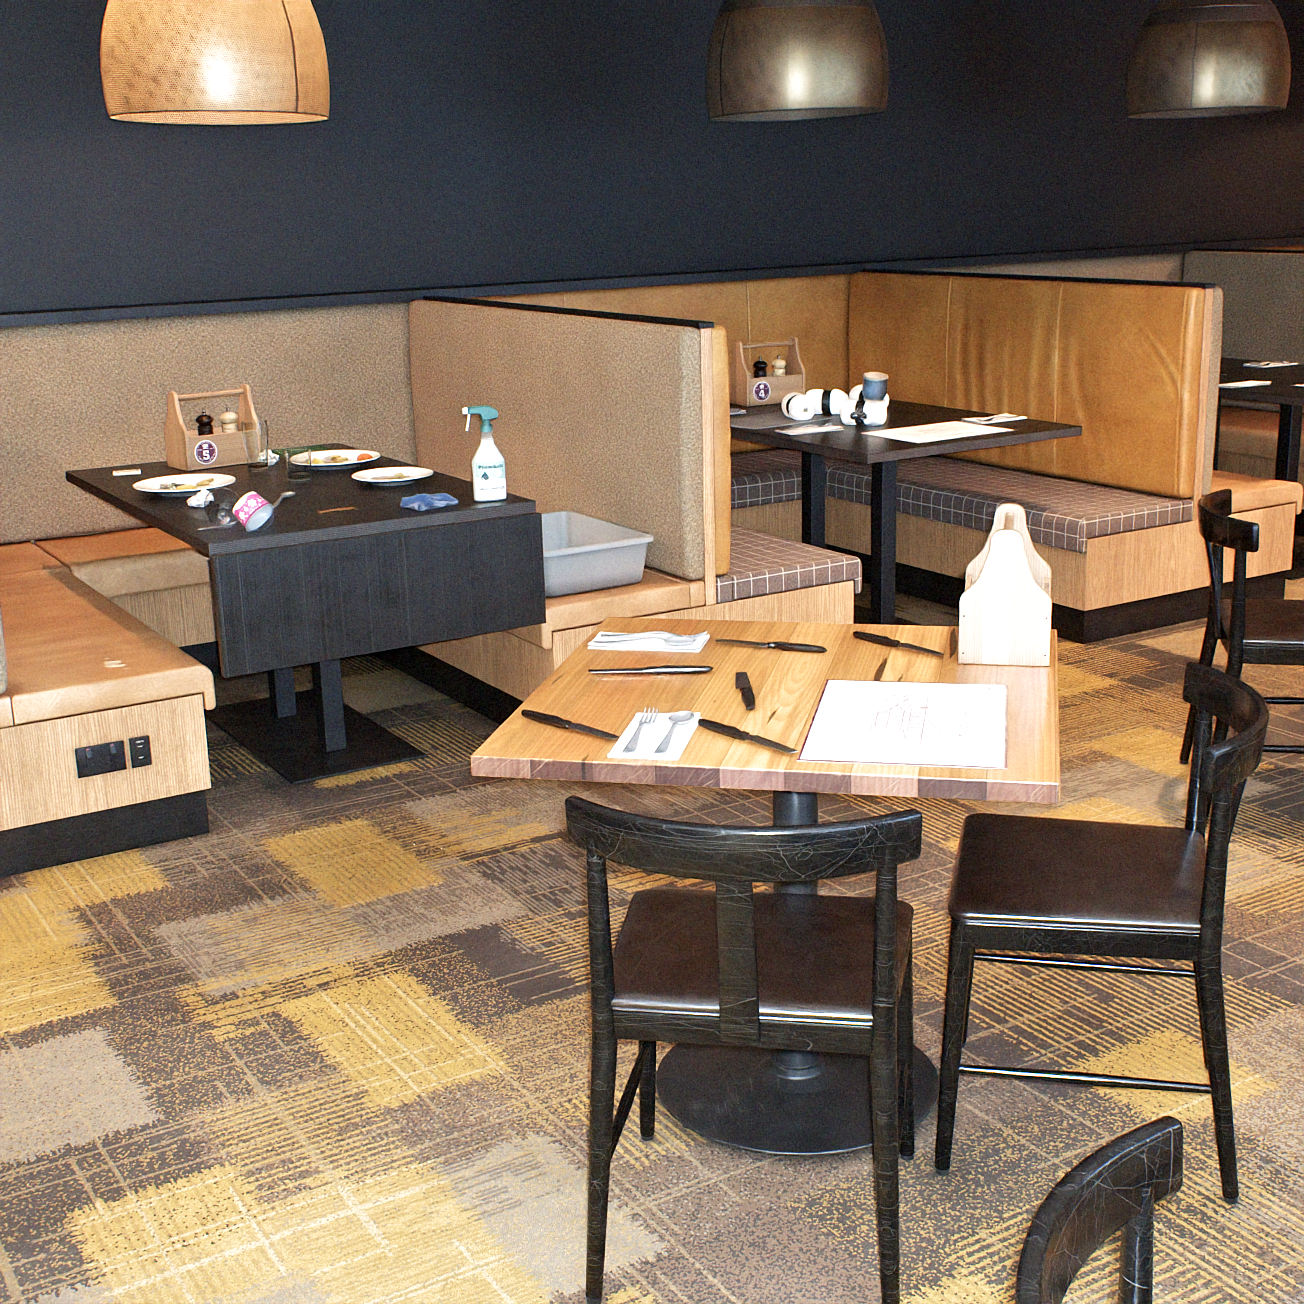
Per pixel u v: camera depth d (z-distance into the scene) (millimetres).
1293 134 8704
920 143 7500
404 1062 3190
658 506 5010
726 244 7094
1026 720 2655
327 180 6165
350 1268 2586
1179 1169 1528
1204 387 5894
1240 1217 2651
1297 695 5241
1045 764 2456
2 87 5545
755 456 7187
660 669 2950
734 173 7042
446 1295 2517
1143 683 5406
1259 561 6239
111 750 4156
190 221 5945
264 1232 2681
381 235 6314
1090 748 4814
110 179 5778
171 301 5969
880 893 2288
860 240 7443
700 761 2508
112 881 4069
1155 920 2611
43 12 5561
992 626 2939
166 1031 3333
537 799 4533
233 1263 2605
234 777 4768
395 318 6299
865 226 7441
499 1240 2644
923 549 6486
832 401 6083
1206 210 8498
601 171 6725
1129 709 5150
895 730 2618
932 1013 3321
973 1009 3332
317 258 6207
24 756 4064
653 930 2608
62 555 5584
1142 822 4260
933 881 3939
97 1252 2642
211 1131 2973
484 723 5186
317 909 3879
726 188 7037
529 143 6542
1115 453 6182
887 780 2432
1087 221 8104
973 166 7679
